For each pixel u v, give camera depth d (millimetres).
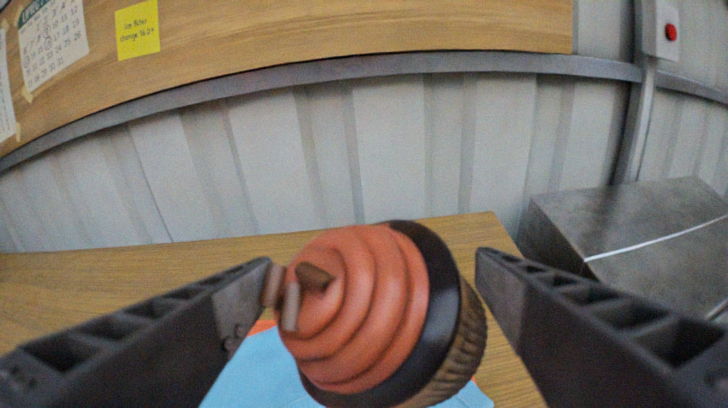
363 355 73
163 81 375
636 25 390
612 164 567
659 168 578
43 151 454
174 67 367
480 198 572
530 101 481
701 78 432
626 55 444
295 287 81
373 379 75
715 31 352
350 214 593
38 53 304
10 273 442
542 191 591
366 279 78
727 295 223
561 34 367
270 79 418
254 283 88
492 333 323
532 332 58
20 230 546
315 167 538
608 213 426
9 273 442
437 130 519
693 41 387
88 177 497
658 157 562
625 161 519
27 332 311
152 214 569
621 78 425
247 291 82
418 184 551
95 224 572
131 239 578
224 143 508
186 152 494
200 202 544
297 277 87
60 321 348
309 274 79
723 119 499
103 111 410
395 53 411
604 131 510
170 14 329
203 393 55
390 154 520
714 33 358
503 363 289
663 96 467
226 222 588
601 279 322
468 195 571
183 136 479
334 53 379
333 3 346
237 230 598
